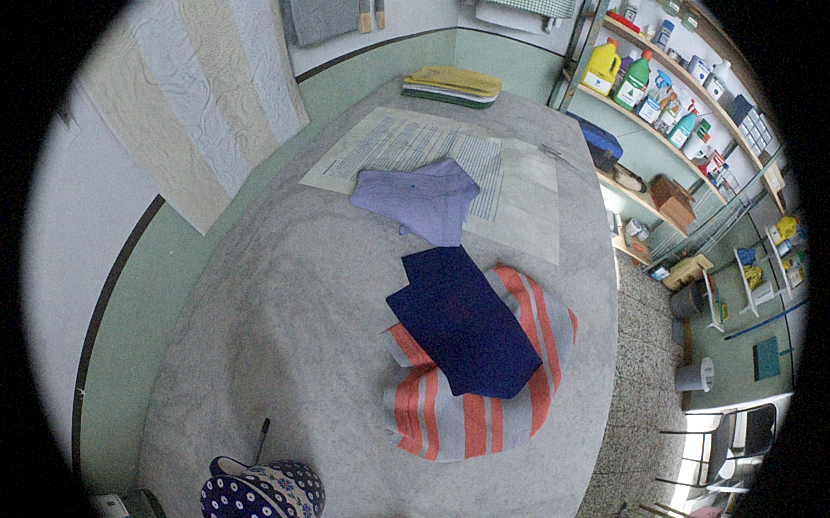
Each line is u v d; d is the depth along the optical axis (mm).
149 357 171
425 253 270
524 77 932
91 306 81
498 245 281
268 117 221
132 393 132
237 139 196
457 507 152
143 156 92
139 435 126
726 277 674
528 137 411
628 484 635
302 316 236
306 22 171
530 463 170
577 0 381
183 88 95
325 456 173
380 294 250
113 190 89
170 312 209
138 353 152
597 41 524
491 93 397
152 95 68
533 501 149
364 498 155
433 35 624
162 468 118
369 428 190
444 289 247
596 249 287
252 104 188
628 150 943
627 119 790
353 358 219
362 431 188
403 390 191
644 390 908
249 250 271
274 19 127
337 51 311
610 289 258
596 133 826
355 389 206
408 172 313
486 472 169
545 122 462
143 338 162
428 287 250
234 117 177
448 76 435
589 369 212
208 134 152
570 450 172
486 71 995
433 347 215
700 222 877
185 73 87
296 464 153
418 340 220
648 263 1213
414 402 190
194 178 157
